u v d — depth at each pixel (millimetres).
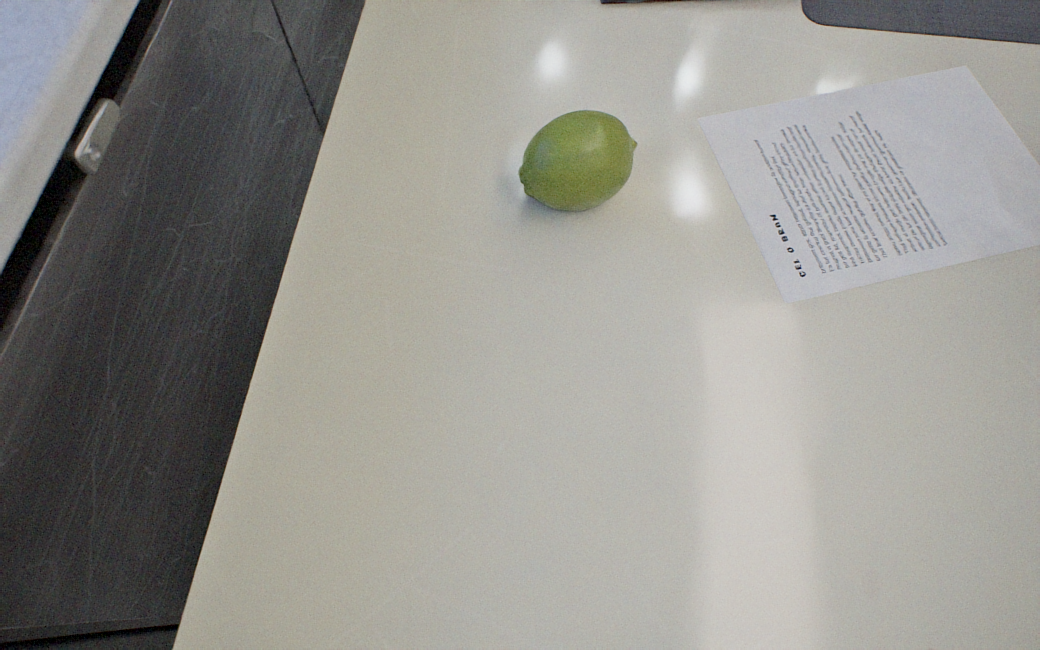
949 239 410
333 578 328
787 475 349
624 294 395
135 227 385
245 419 363
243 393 563
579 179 373
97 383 367
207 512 520
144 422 418
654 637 317
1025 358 377
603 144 369
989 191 426
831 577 328
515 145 443
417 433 359
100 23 318
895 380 372
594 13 496
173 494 464
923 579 327
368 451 355
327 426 361
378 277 400
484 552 333
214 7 443
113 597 405
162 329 426
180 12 405
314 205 423
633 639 316
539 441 358
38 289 315
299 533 337
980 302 393
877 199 423
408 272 402
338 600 324
